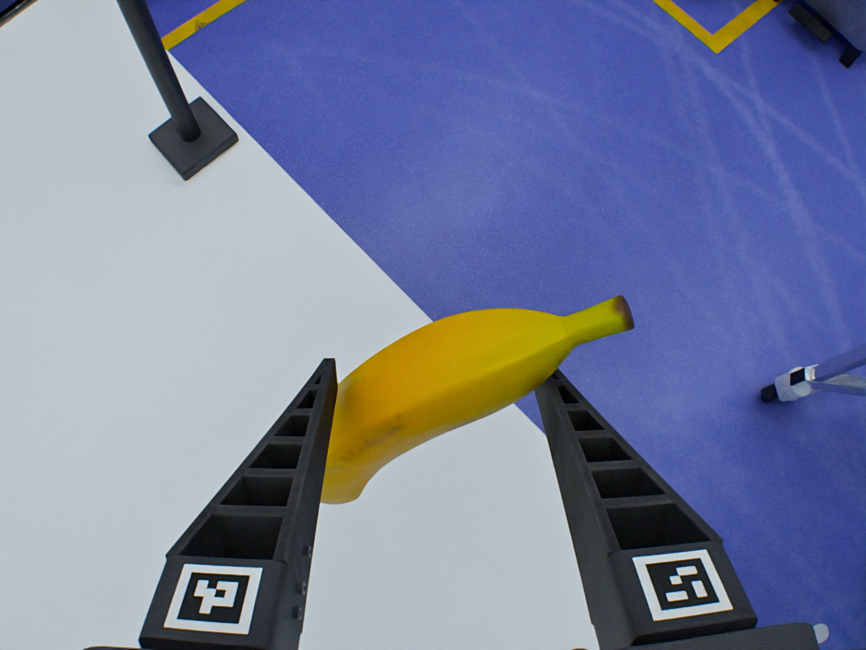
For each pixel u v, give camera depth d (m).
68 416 0.456
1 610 0.402
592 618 0.137
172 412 0.465
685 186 1.446
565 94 1.499
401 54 1.500
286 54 1.479
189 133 0.511
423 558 0.447
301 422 0.180
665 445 1.256
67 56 0.559
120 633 0.409
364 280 0.508
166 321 0.486
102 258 0.497
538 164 1.431
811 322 1.367
